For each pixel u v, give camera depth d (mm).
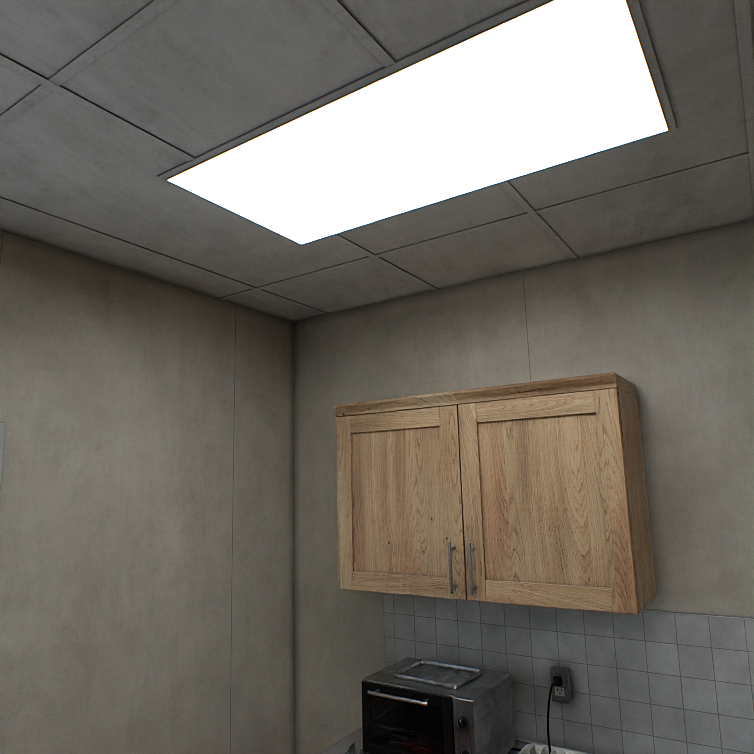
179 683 2283
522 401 2019
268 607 2718
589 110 1364
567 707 2110
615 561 1789
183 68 1209
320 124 1395
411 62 1202
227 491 2599
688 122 1435
